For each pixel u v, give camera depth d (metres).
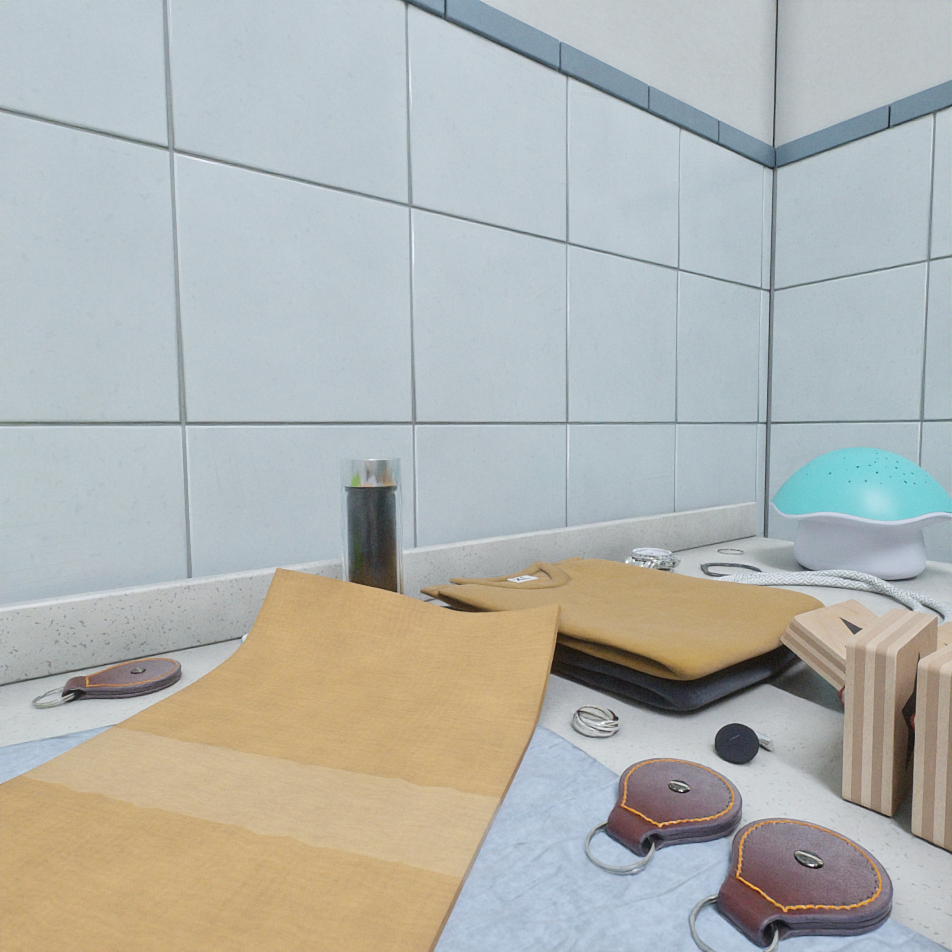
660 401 0.809
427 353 0.596
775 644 0.368
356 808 0.251
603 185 0.724
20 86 0.403
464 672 0.371
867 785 0.254
